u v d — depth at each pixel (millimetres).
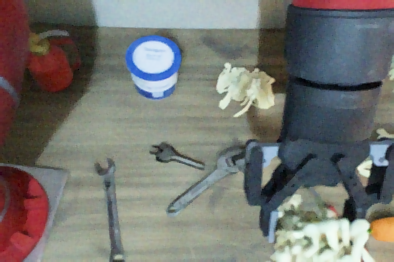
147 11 922
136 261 695
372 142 360
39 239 691
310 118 313
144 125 829
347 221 365
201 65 916
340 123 307
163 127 829
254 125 845
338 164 342
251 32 974
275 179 370
